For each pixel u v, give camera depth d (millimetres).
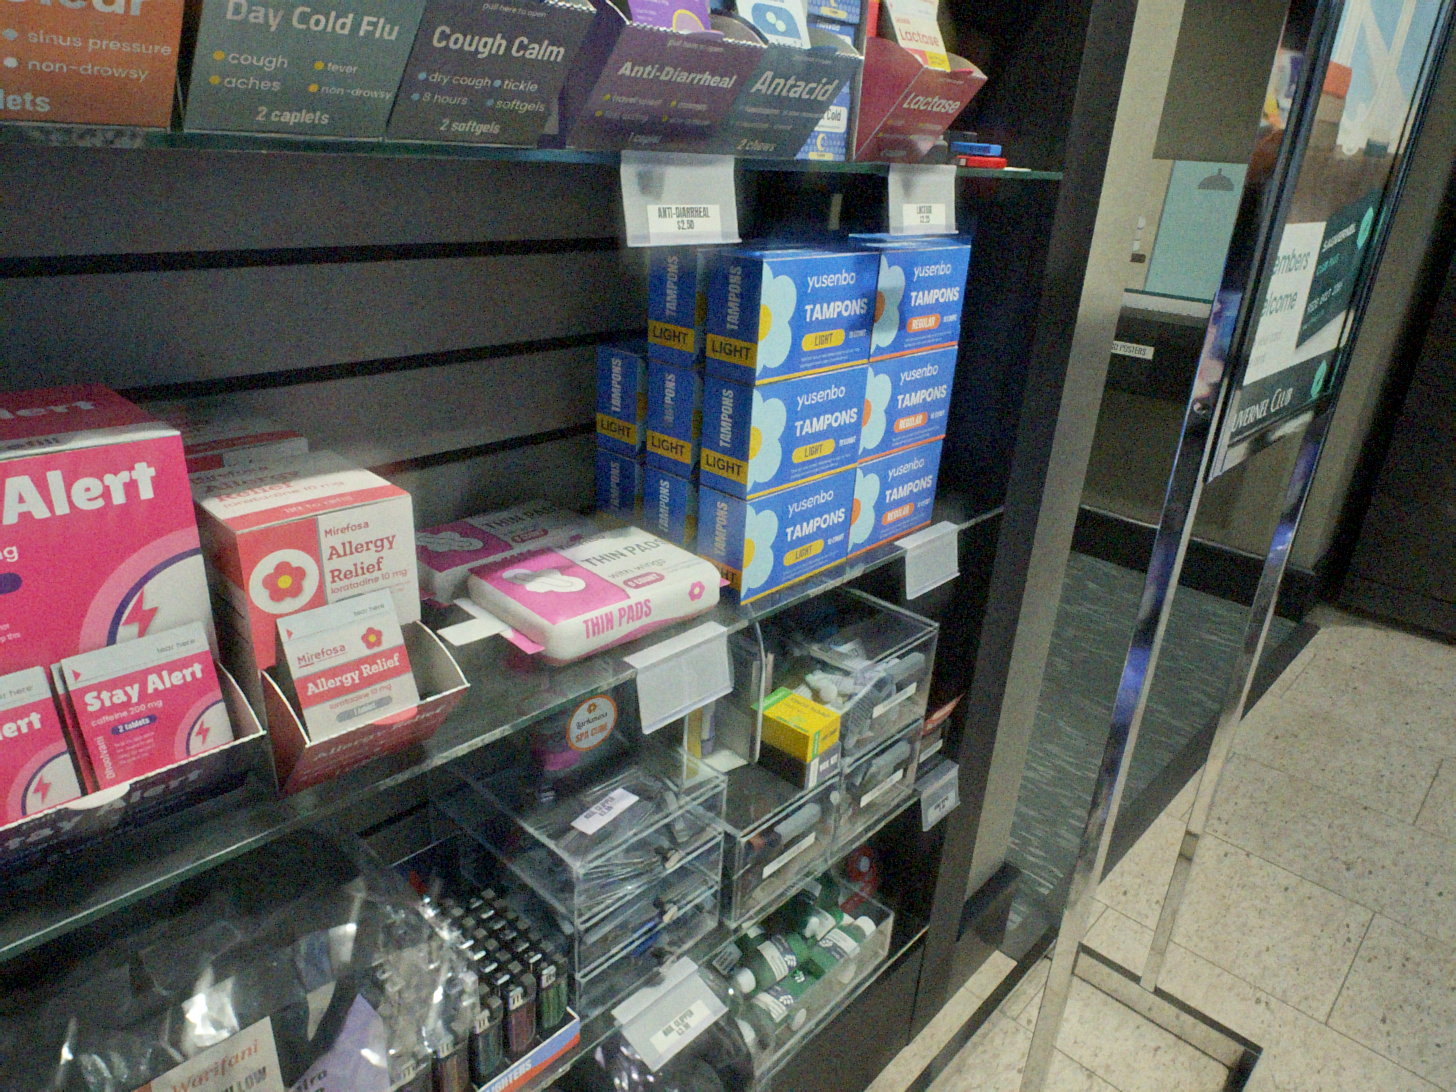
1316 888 1564
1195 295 2419
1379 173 848
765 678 895
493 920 707
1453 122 2053
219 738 445
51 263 530
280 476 485
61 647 403
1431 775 1882
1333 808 1765
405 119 415
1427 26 812
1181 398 2463
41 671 396
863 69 625
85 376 547
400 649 482
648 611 637
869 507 801
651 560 675
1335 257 827
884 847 1180
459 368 722
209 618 444
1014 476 946
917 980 1197
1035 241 861
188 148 346
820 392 699
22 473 374
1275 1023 1310
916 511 863
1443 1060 1270
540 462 805
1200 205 2370
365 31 366
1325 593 2661
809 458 714
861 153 644
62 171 511
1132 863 1595
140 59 326
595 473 854
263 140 363
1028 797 1745
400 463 725
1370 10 682
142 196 540
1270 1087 1218
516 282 735
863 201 971
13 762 389
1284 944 1446
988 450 946
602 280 794
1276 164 618
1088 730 1962
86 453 388
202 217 566
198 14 330
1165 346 2457
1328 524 2454
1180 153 2418
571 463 831
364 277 647
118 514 403
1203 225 2374
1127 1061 1241
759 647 823
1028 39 821
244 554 424
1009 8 826
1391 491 2411
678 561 677
